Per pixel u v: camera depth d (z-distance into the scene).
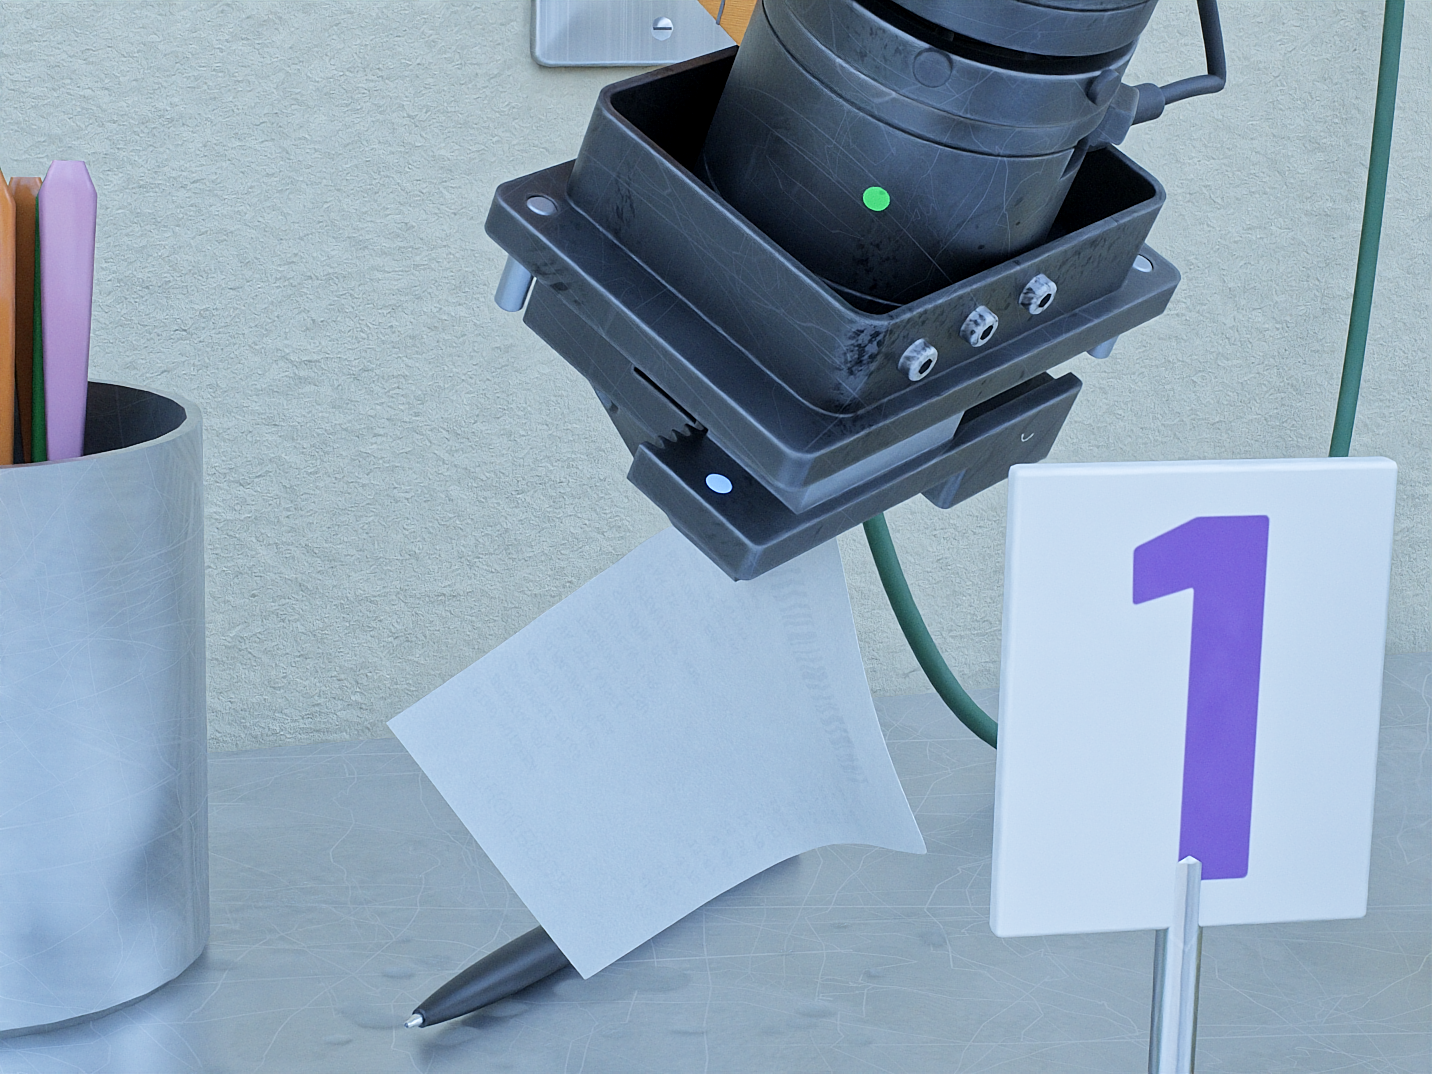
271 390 0.760
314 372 0.762
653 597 0.526
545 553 0.793
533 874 0.545
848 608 0.489
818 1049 0.548
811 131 0.435
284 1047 0.544
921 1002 0.571
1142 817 0.362
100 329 0.742
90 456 0.533
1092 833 0.361
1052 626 0.354
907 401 0.442
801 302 0.428
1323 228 0.852
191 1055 0.540
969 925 0.612
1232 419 0.855
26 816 0.536
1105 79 0.428
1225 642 0.359
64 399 0.586
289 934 0.600
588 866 0.545
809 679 0.506
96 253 0.738
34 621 0.529
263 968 0.582
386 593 0.781
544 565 0.794
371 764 0.709
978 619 0.841
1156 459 0.849
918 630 0.684
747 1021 0.560
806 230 0.442
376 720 0.787
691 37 0.772
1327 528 0.358
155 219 0.741
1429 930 0.614
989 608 0.841
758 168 0.444
